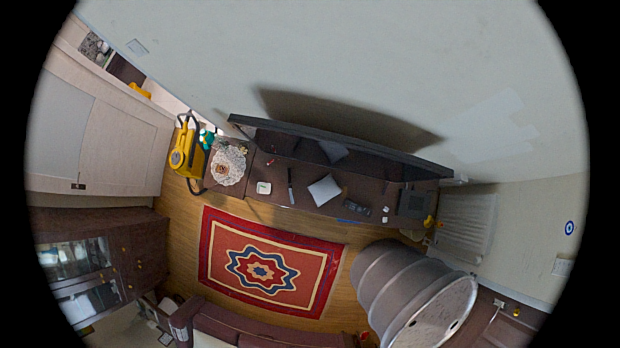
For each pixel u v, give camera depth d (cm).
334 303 118.0
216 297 117.0
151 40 21.6
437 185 86.7
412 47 20.1
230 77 43.8
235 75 42.5
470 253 70.5
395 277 69.4
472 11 6.6
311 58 31.6
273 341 85.0
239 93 54.3
